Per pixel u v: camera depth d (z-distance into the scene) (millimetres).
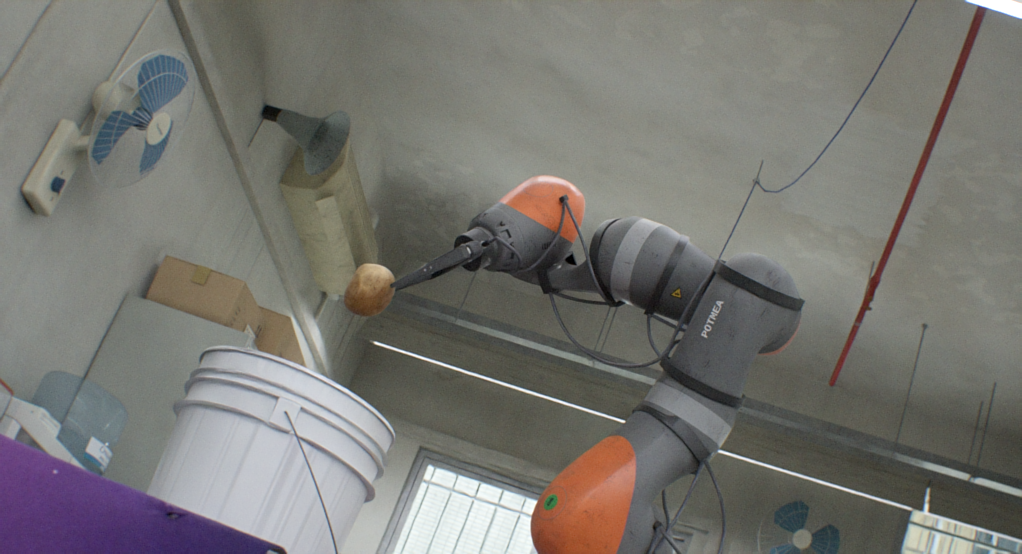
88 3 3369
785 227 5516
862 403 6599
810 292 5910
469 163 5974
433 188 6297
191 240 4458
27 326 3555
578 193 2202
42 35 3174
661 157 5390
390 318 5837
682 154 5316
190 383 1842
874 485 5349
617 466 1915
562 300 6871
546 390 5575
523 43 5030
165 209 4198
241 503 1693
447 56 5284
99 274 3889
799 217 5410
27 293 3507
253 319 4272
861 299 5802
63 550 987
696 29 4594
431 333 5792
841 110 4694
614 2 4623
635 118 5212
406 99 5678
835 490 6400
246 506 1694
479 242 2097
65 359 3823
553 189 2183
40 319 3616
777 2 4314
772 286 1942
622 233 2085
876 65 4404
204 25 4068
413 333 5774
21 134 3252
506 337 6278
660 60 4826
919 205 5022
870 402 6600
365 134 5863
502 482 6558
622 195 5757
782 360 6594
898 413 6566
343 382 6626
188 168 4273
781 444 5495
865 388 6542
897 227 4660
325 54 5125
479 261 2102
